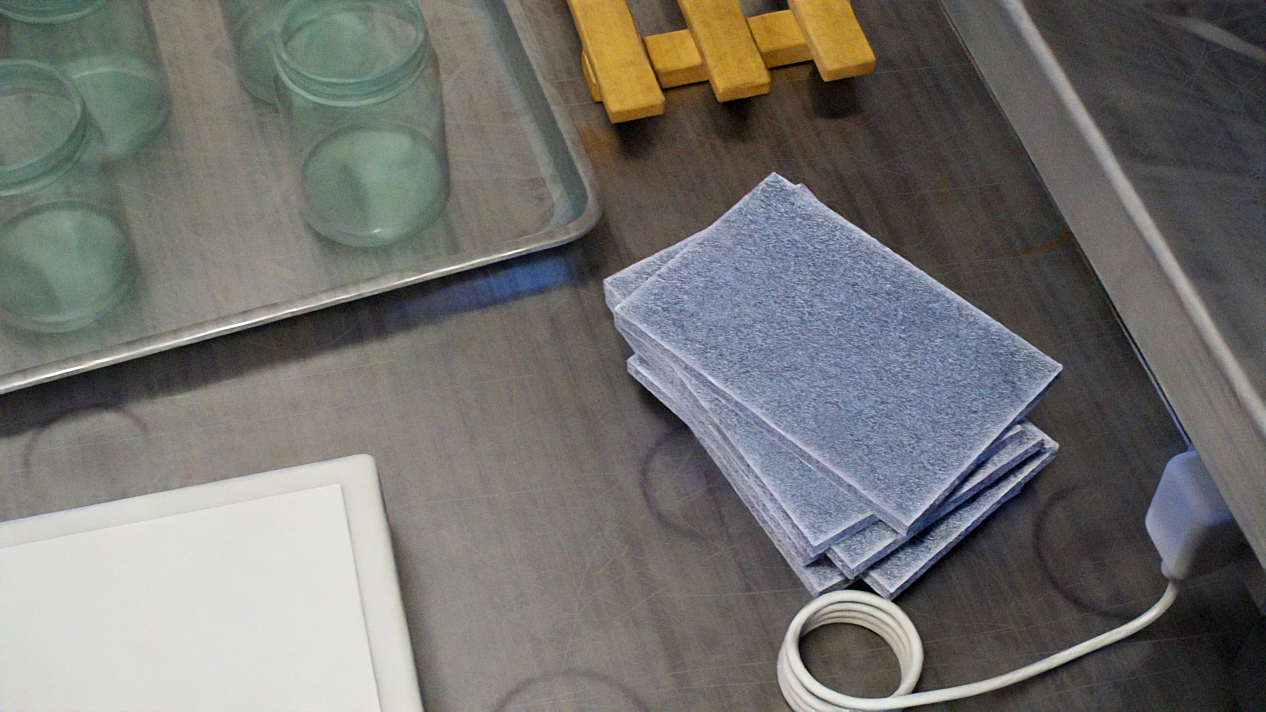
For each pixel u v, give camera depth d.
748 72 0.906
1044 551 0.786
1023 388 0.772
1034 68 0.367
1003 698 0.749
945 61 0.944
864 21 0.960
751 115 0.923
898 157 0.908
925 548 0.768
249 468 0.808
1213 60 0.363
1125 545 0.788
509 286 0.863
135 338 0.842
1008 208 0.891
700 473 0.807
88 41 0.946
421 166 0.900
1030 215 0.888
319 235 0.876
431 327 0.850
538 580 0.778
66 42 0.945
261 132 0.912
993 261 0.873
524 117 0.916
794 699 0.739
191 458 0.810
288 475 0.754
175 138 0.909
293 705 0.695
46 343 0.841
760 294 0.798
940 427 0.760
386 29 0.951
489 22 0.951
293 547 0.733
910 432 0.760
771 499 0.756
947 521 0.775
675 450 0.814
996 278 0.867
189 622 0.714
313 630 0.713
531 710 0.745
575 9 0.931
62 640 0.710
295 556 0.731
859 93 0.932
